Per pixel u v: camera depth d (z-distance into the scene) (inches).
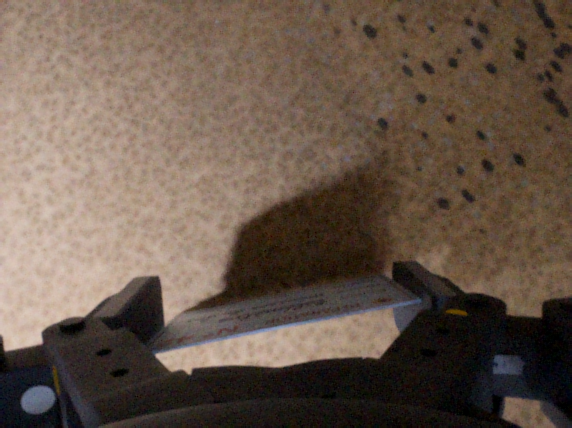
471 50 6.87
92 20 7.04
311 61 6.90
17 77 6.95
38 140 6.82
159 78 6.91
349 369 3.10
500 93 6.78
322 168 6.70
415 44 6.90
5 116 6.88
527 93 6.78
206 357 6.40
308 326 6.42
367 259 6.52
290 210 6.63
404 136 6.73
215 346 6.42
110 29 7.01
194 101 6.85
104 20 7.03
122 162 6.76
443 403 2.13
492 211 6.58
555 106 6.75
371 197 6.63
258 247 6.57
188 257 6.57
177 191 6.69
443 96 6.79
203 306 6.48
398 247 6.54
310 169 6.70
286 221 6.61
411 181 6.65
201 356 6.40
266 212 6.63
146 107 6.86
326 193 6.65
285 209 6.63
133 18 7.03
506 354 3.88
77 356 2.99
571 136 6.69
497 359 3.90
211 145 6.77
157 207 6.67
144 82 6.90
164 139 6.79
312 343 6.40
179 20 7.01
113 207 6.68
